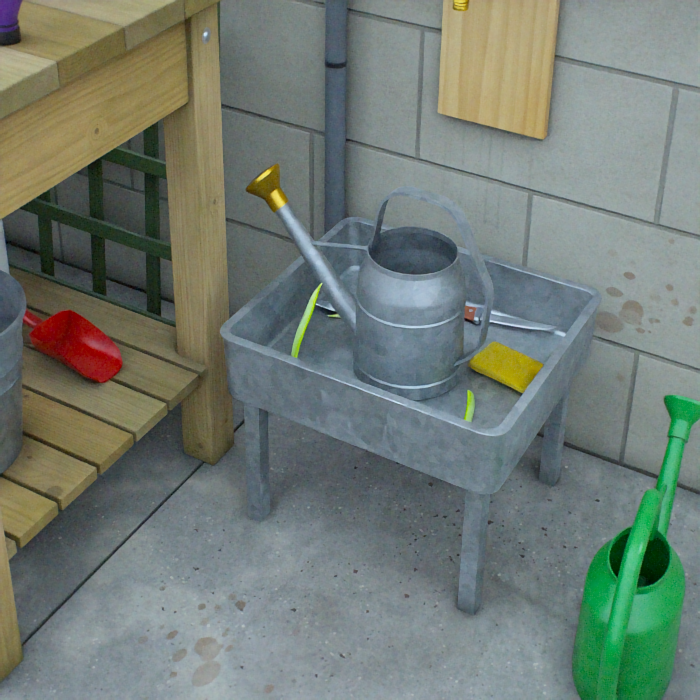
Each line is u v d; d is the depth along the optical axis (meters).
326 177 2.333
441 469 1.881
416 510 2.216
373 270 1.958
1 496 1.916
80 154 1.762
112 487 2.255
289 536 2.158
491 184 2.215
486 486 1.856
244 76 2.393
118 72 1.791
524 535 2.168
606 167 2.087
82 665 1.921
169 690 1.884
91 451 2.006
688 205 2.041
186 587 2.057
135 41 1.752
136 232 2.542
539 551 2.136
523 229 2.220
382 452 1.929
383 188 2.338
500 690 1.892
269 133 2.421
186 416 2.285
